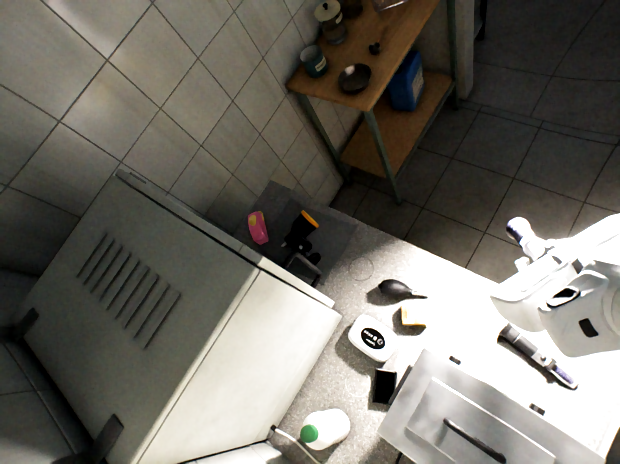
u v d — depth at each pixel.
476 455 0.568
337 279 0.993
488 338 0.810
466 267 1.749
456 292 0.871
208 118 1.242
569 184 1.710
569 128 1.806
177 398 0.528
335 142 1.924
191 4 1.029
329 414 0.774
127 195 0.717
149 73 1.022
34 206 0.929
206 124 1.245
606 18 1.960
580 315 0.352
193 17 1.050
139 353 0.566
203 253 0.593
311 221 1.025
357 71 1.336
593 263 0.366
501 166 1.866
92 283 0.661
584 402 0.710
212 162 1.333
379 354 0.847
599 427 0.694
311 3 1.386
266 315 0.630
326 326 0.882
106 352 0.591
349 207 2.104
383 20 1.391
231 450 0.761
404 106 1.856
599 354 0.727
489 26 2.213
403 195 2.008
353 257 1.000
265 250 1.114
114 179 0.752
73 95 0.895
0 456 0.479
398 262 0.949
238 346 0.600
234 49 1.208
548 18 2.083
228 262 0.568
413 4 1.366
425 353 0.655
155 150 1.138
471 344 0.819
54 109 0.876
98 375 0.580
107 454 0.521
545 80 1.948
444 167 1.980
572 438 0.541
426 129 1.837
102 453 0.521
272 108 1.459
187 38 1.064
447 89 1.872
